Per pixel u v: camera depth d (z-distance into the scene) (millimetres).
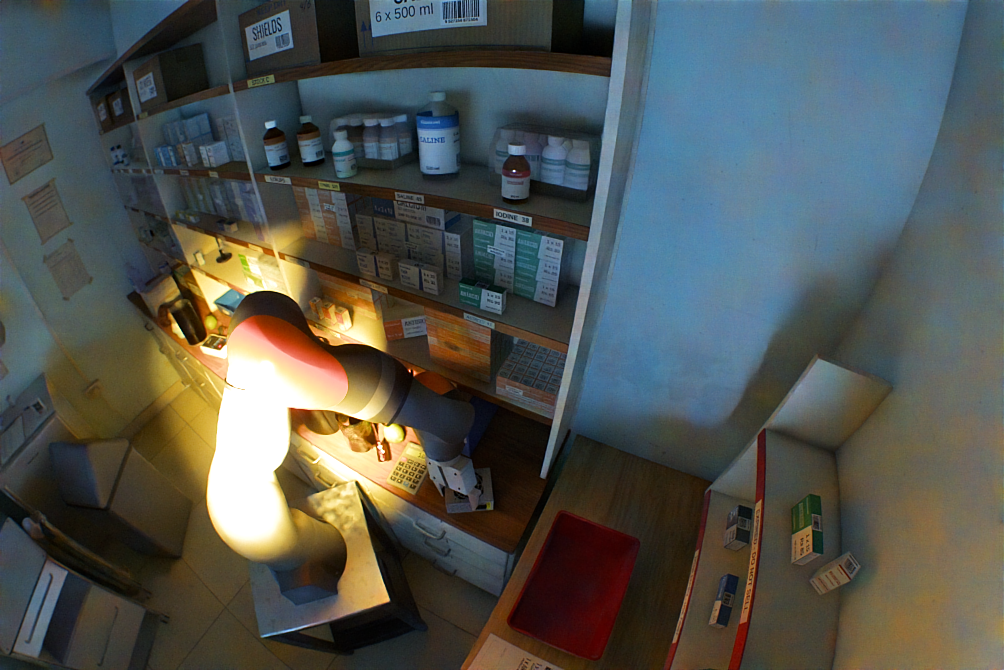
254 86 651
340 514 1032
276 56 602
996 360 191
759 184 558
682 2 434
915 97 301
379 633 1250
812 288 605
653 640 711
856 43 319
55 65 858
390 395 663
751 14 391
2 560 539
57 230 1261
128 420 1952
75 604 723
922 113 307
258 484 663
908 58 272
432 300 806
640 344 899
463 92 684
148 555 1441
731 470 678
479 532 929
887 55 295
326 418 1092
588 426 1178
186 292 1782
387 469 1066
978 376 219
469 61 460
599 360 993
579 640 728
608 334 928
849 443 490
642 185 672
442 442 802
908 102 315
